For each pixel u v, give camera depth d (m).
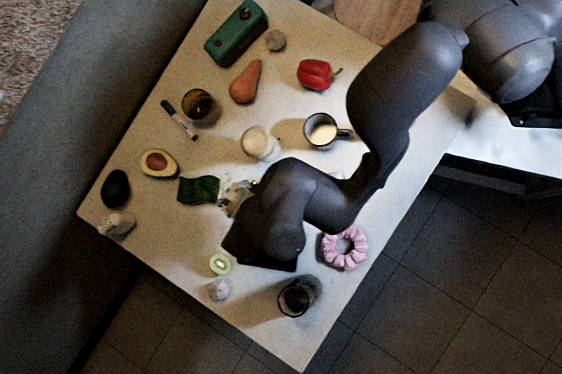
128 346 2.178
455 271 1.984
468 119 1.362
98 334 2.161
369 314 2.026
